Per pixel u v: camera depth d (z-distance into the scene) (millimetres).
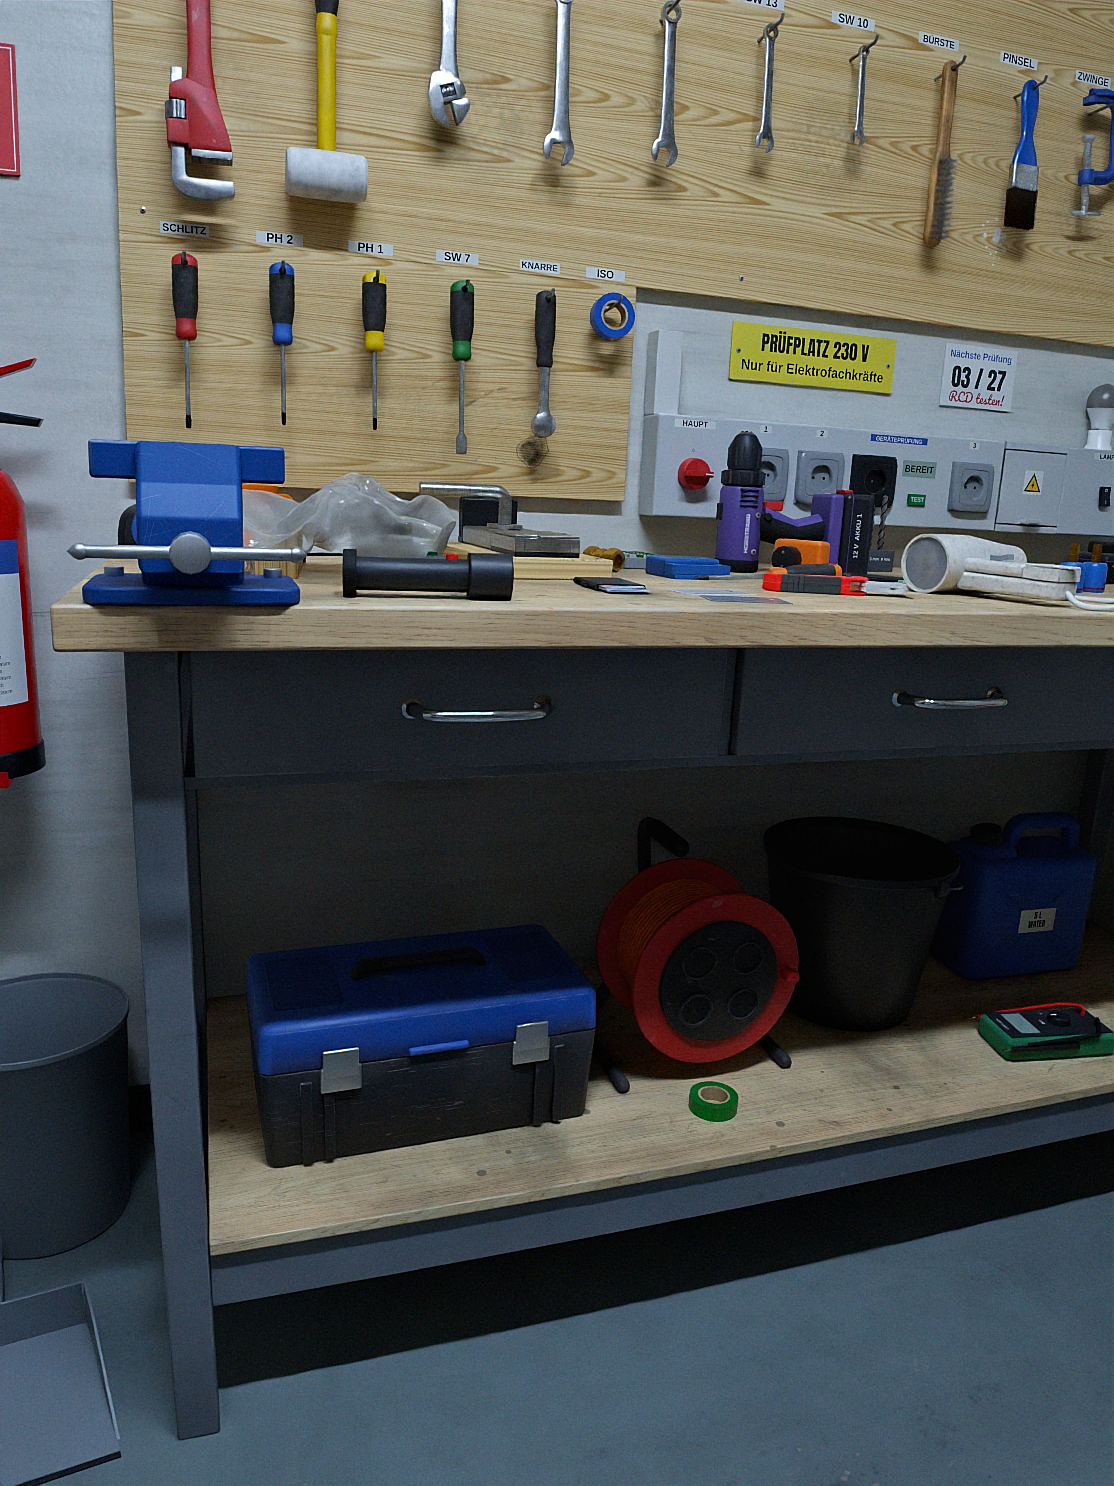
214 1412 1077
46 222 1269
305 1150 1147
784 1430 1122
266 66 1285
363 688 938
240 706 907
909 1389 1181
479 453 1489
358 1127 1170
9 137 1230
